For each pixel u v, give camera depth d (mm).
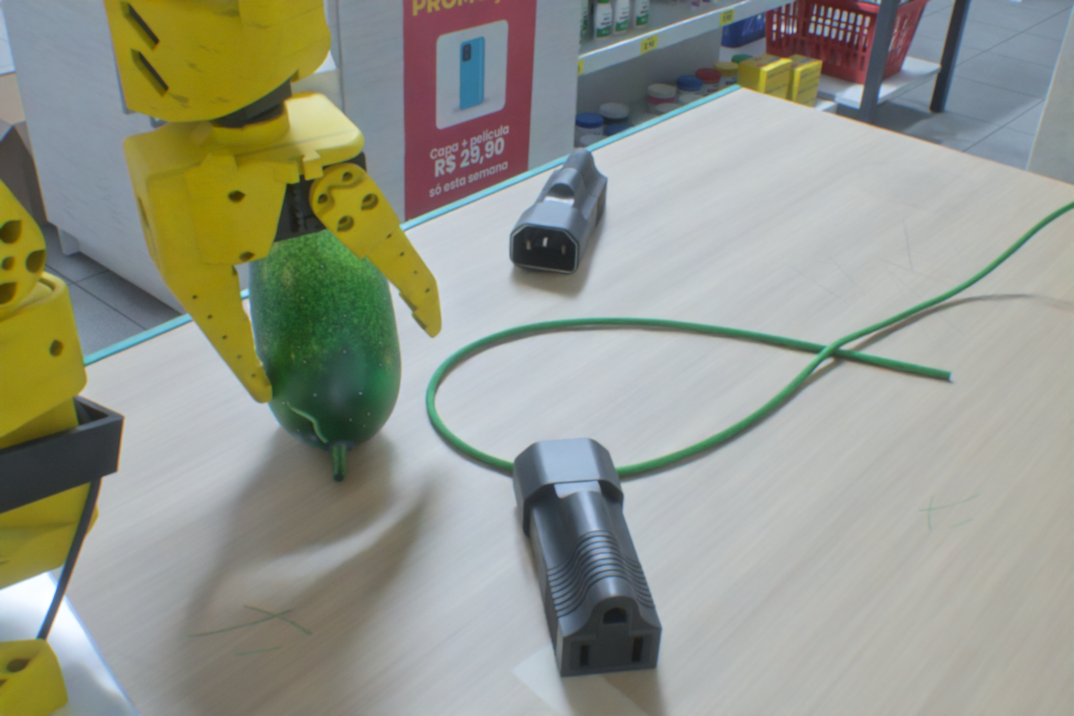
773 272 543
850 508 397
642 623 320
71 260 2445
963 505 401
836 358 480
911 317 512
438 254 545
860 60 3376
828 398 454
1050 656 342
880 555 377
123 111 1956
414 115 1734
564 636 318
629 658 327
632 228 577
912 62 3393
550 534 352
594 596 316
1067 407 455
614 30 2378
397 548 371
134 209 2130
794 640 343
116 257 2261
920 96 3555
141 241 2162
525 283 524
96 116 2086
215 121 331
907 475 414
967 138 3265
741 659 336
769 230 582
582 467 370
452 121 1803
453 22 1720
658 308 510
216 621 341
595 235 569
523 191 610
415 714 314
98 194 2205
